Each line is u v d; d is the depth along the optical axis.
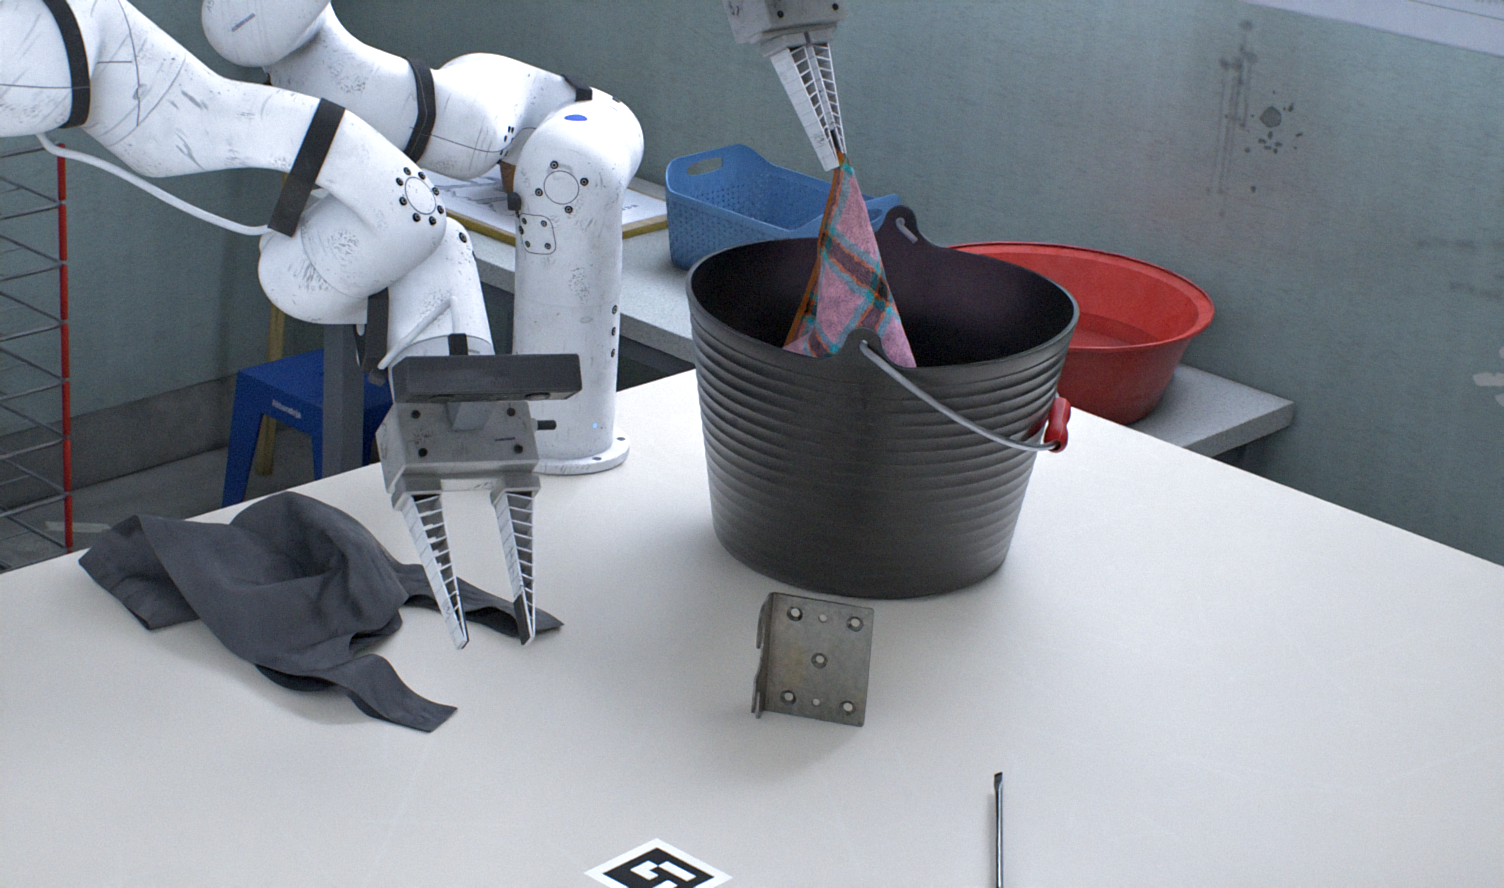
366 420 4.301
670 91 4.109
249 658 2.277
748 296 2.620
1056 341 2.424
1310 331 3.485
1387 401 3.435
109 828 2.044
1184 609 2.500
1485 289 3.315
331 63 2.612
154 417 4.652
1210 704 2.336
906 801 2.156
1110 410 3.360
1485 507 3.379
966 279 2.644
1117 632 2.449
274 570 2.380
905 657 2.379
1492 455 3.357
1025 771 2.211
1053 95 3.661
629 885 2.019
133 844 2.026
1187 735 2.284
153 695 2.232
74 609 2.359
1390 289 3.398
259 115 1.972
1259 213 3.496
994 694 2.327
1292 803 2.192
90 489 4.585
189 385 4.692
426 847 2.049
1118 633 2.447
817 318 2.578
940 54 3.768
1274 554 2.622
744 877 2.040
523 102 2.688
